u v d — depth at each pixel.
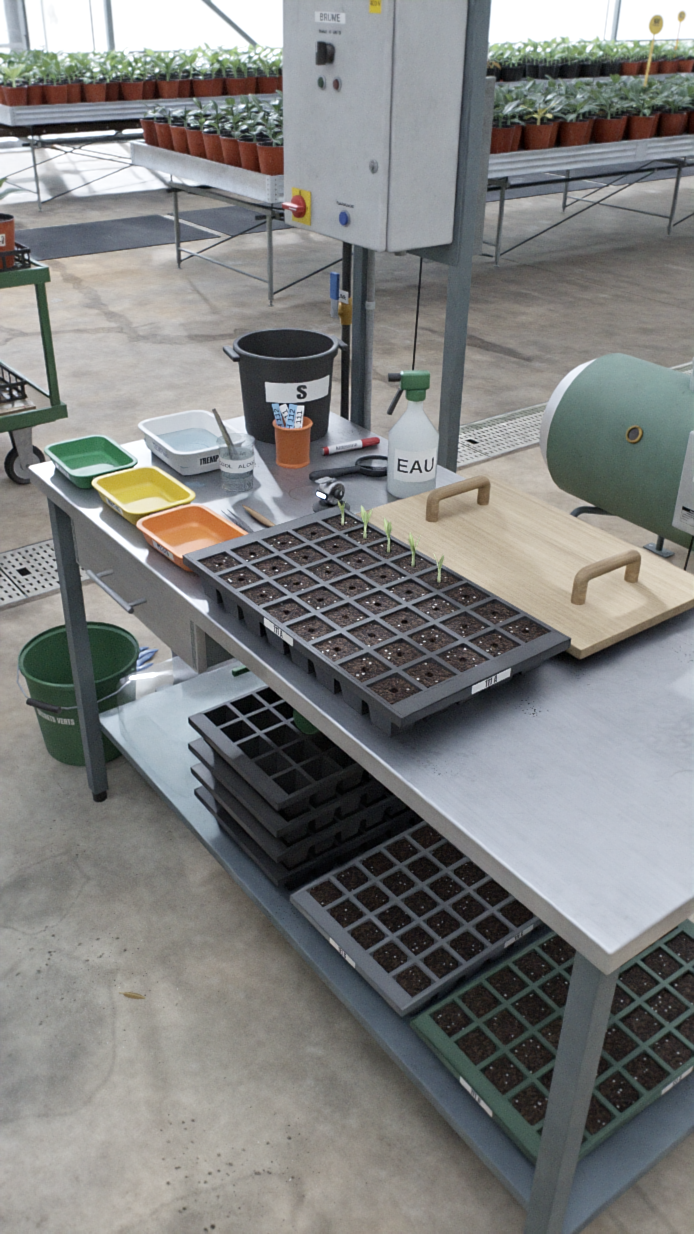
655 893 1.128
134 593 1.871
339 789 1.990
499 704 1.418
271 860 1.945
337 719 1.384
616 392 3.093
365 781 1.957
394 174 1.754
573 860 1.168
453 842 1.231
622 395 3.075
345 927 1.816
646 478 2.984
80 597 2.213
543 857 1.171
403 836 2.007
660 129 7.375
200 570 1.609
